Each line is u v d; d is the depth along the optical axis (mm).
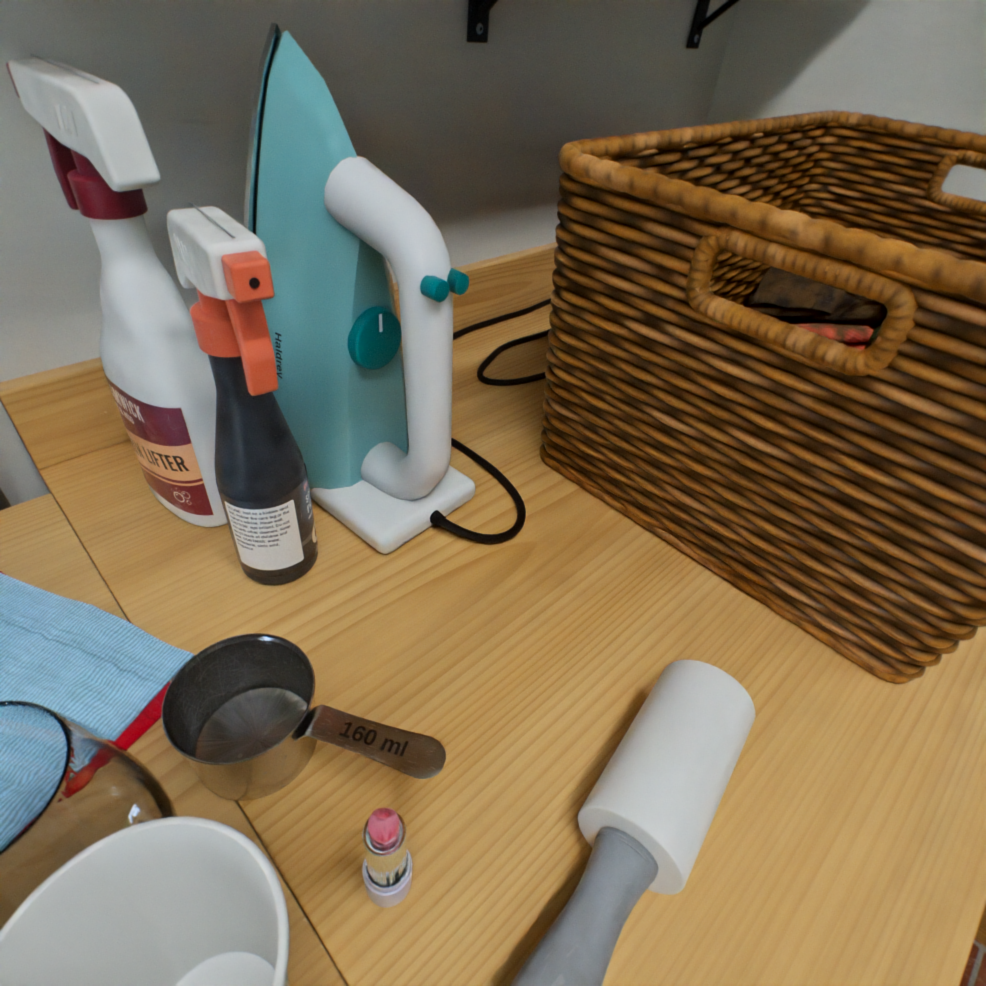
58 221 404
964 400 270
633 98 727
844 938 269
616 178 337
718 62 805
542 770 316
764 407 344
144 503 444
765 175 578
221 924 227
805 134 604
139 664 337
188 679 295
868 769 330
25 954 166
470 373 630
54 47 358
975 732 353
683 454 404
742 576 419
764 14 755
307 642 364
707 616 404
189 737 300
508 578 416
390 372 418
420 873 275
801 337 307
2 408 439
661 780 264
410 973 247
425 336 337
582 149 381
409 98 530
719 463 386
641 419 413
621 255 362
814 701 361
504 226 691
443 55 530
